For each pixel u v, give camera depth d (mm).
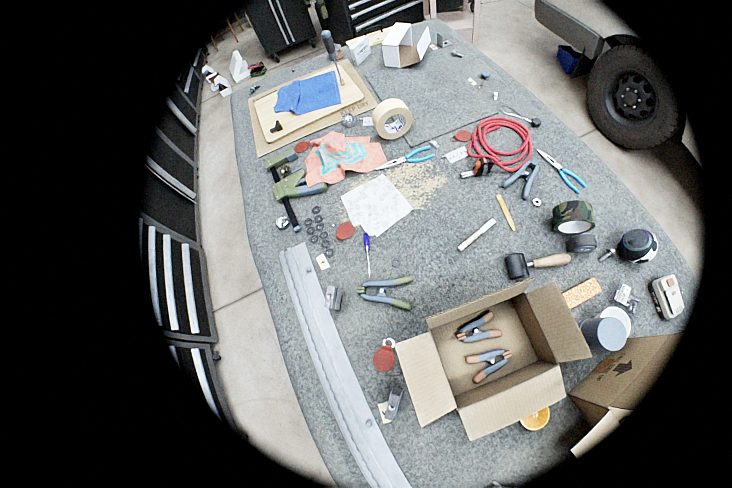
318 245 719
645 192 1645
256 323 1376
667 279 576
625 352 509
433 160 832
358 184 803
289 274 671
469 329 589
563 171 789
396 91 981
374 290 658
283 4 2028
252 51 2681
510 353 577
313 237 727
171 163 1511
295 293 648
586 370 551
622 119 1687
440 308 633
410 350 471
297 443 1103
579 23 1533
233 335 1346
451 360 576
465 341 578
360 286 664
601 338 407
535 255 681
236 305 1423
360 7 1849
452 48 1111
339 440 510
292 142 895
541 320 500
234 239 1614
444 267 677
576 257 673
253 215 771
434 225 731
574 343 438
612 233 697
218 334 1347
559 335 465
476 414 443
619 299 593
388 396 551
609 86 1646
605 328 414
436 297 645
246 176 840
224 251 1579
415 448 501
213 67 2635
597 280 643
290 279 665
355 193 785
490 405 446
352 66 1072
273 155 874
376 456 492
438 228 727
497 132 874
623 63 1427
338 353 592
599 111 1793
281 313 638
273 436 1112
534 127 880
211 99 2324
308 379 569
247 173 845
